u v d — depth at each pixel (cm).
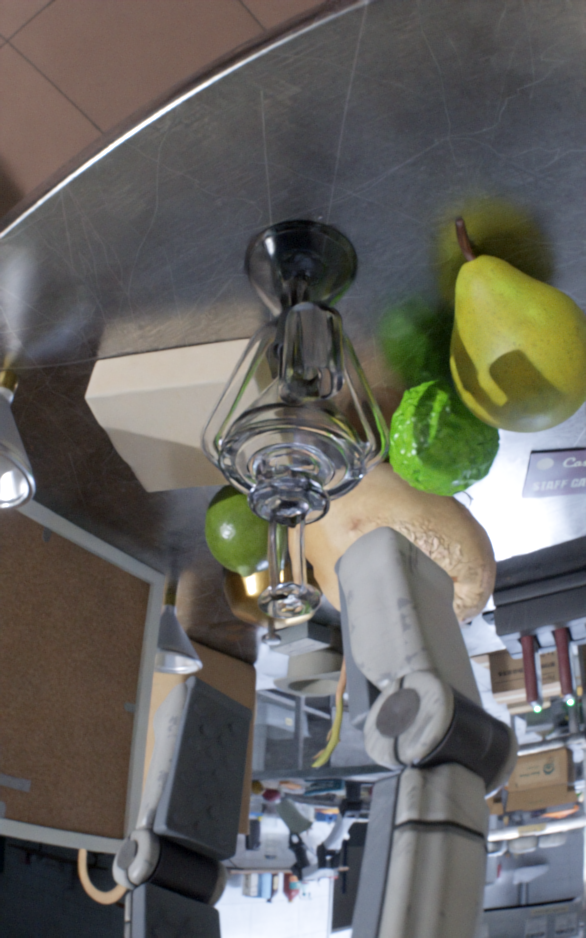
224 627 74.7
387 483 35.0
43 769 38.2
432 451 29.0
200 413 31.9
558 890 892.3
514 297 23.7
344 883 583.8
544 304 23.2
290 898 364.9
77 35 90.6
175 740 10.5
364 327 30.2
